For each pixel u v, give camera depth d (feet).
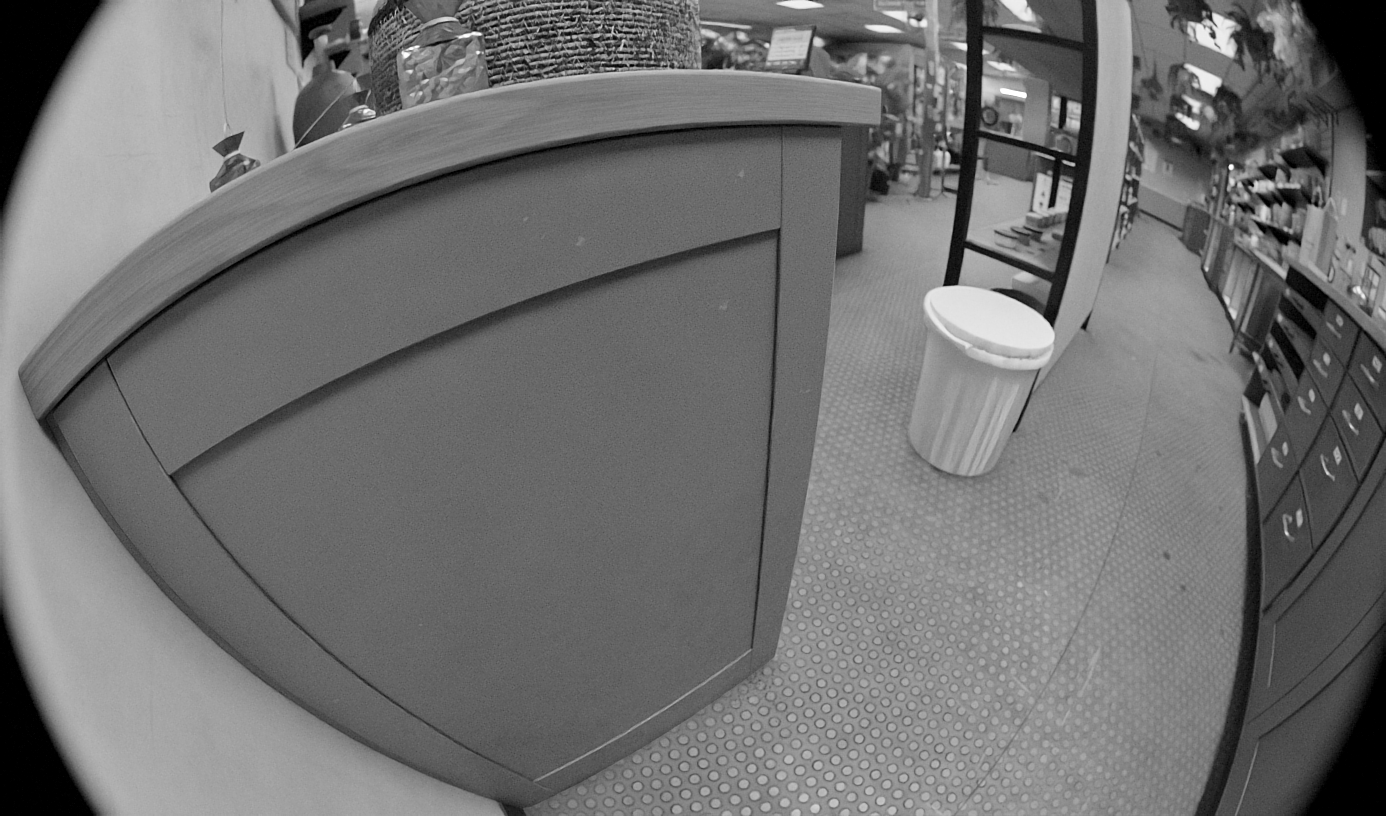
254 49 1.265
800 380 1.332
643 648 1.579
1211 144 15.411
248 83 1.287
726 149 0.819
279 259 0.442
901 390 4.816
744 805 1.884
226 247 0.362
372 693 0.868
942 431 3.654
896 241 9.283
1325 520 0.907
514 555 0.998
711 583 1.628
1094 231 3.519
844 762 2.031
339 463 0.645
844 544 3.299
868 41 26.837
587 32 0.787
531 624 1.144
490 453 0.843
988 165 24.599
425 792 1.083
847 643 2.659
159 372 0.345
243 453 0.509
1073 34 3.386
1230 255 7.428
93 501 0.261
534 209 0.668
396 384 0.665
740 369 1.171
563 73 0.825
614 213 0.757
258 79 1.456
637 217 0.787
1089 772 1.517
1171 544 2.678
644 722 1.969
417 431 0.725
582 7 0.744
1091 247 3.665
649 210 0.794
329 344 0.550
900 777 1.894
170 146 0.591
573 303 0.810
